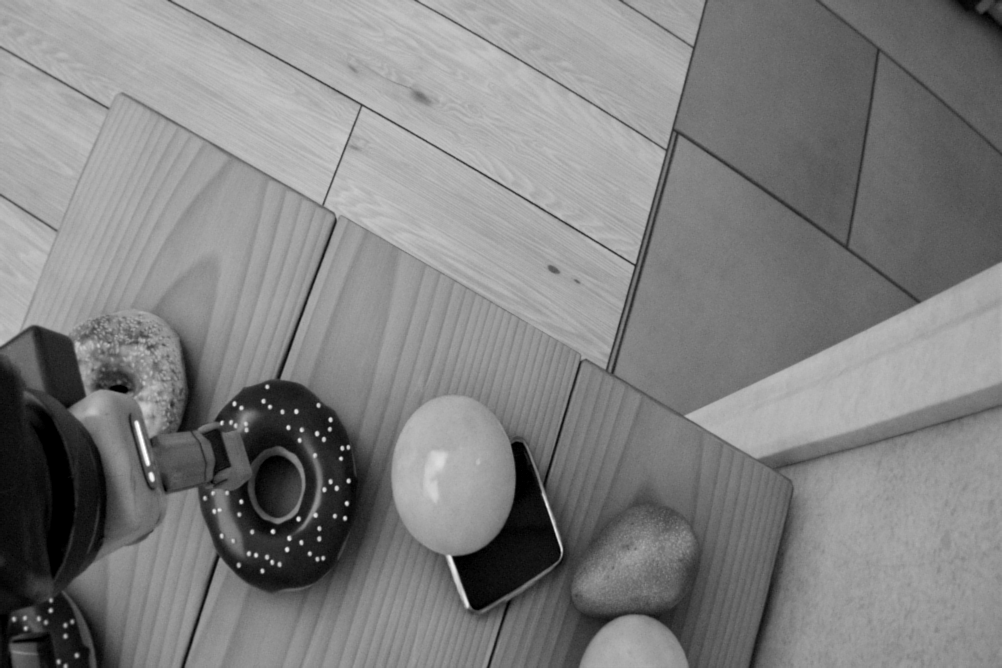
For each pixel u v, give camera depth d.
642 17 1.532
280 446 0.503
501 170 1.429
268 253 0.551
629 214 1.461
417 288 0.566
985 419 0.419
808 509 0.597
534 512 0.544
